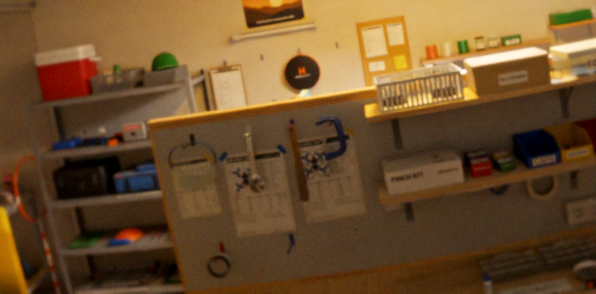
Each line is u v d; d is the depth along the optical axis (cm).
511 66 172.2
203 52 401.3
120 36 401.5
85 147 369.6
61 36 401.7
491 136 190.8
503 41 386.5
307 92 207.7
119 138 377.7
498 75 172.6
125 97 401.8
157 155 191.3
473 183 170.8
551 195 185.7
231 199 191.2
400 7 400.4
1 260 140.7
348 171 190.9
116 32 401.5
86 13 401.5
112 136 377.4
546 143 184.2
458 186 170.8
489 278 170.0
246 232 191.2
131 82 367.0
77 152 360.5
